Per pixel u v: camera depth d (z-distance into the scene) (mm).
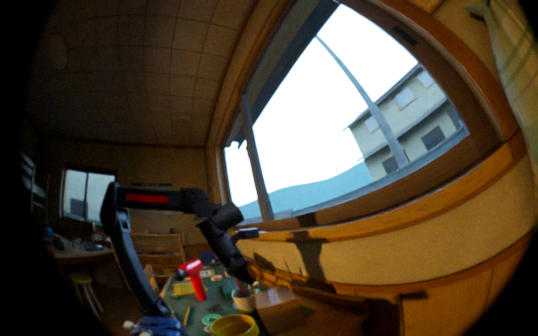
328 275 310
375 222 237
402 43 235
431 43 176
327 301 264
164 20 782
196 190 320
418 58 210
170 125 1866
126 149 1699
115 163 1462
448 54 140
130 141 1755
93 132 1162
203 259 953
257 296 266
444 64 165
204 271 680
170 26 855
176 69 1235
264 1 820
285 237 473
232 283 471
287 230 507
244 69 965
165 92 1397
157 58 1033
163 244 1377
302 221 473
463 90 140
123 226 186
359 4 309
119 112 1246
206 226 287
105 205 157
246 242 825
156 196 262
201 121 2039
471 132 130
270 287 457
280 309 208
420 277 126
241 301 253
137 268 142
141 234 1109
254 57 907
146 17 665
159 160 2019
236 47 1251
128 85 1065
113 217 159
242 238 317
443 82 173
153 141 1999
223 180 1540
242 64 1010
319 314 217
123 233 168
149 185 1718
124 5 444
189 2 761
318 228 360
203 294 339
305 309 257
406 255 171
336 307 229
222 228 304
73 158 809
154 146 2054
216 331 112
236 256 281
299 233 416
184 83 1417
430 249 137
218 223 302
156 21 748
